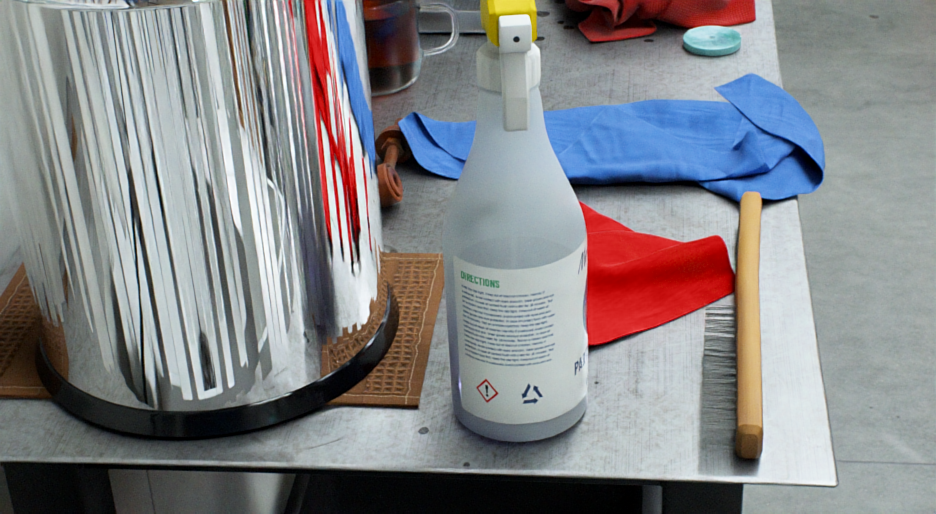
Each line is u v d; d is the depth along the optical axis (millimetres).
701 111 1309
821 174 1274
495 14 816
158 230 915
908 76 3424
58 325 988
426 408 1005
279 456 970
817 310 2681
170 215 910
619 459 954
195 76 869
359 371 1027
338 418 1000
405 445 974
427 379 1031
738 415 948
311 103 917
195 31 856
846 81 3417
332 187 955
